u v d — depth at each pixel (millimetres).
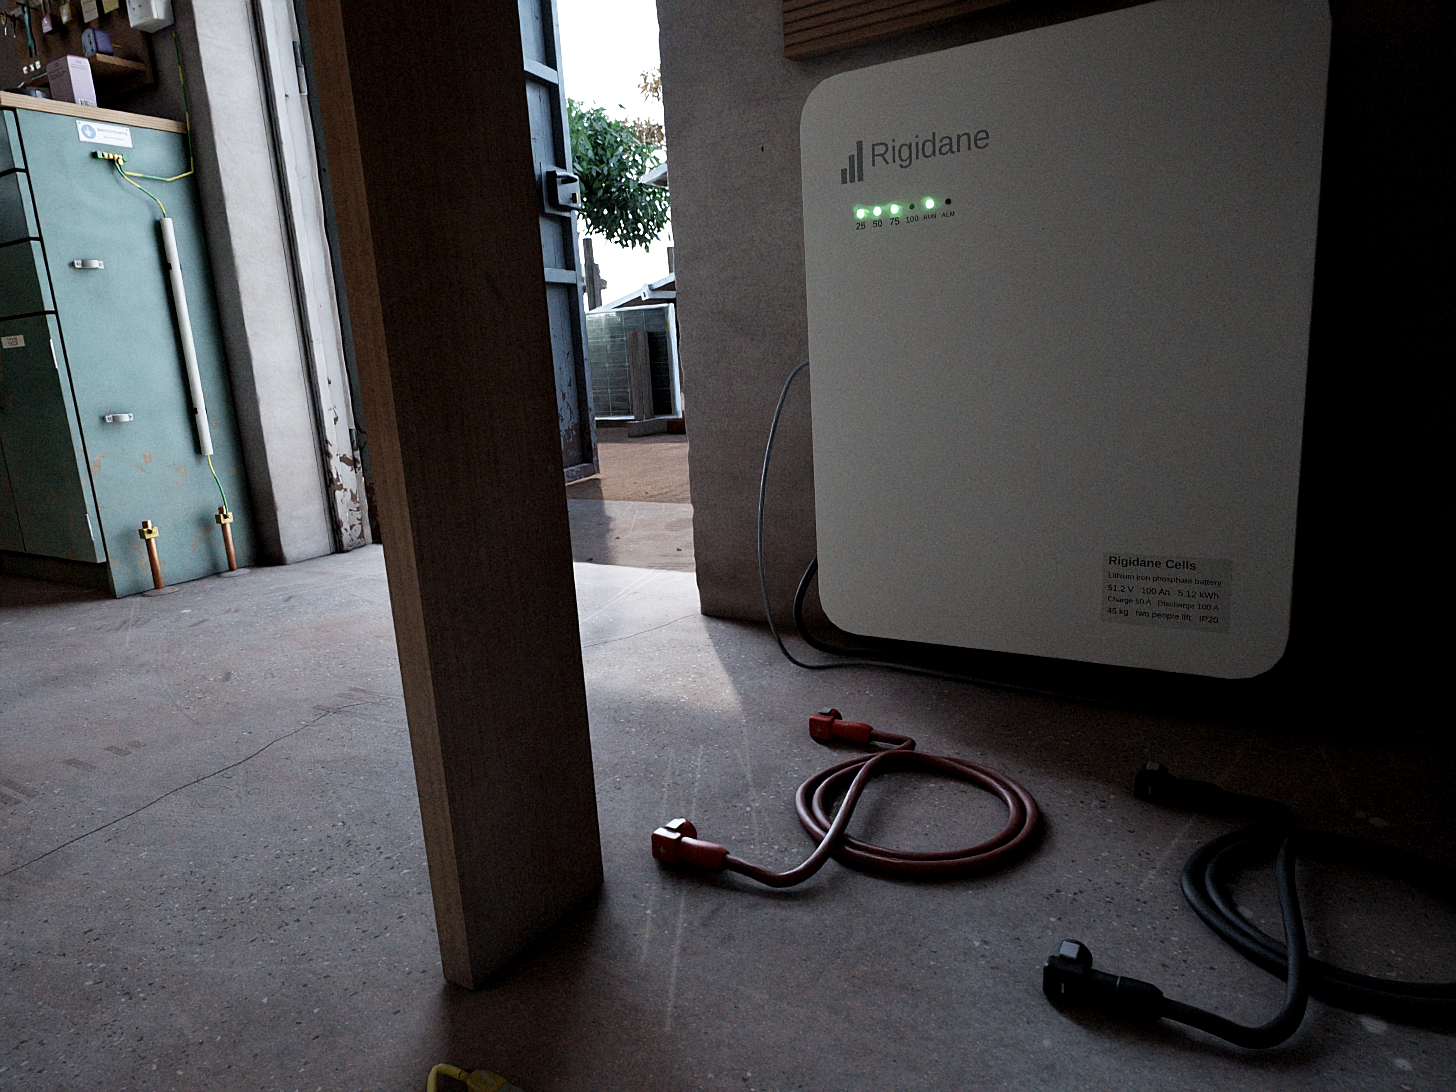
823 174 948
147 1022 589
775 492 1291
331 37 483
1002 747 897
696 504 1365
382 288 506
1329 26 712
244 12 1813
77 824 862
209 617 1573
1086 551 890
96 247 1683
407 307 521
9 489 1848
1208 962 581
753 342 1259
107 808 890
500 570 596
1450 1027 517
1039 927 626
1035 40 820
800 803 790
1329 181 892
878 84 900
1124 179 807
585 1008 577
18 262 1634
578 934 651
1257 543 812
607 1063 531
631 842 768
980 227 878
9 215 1615
